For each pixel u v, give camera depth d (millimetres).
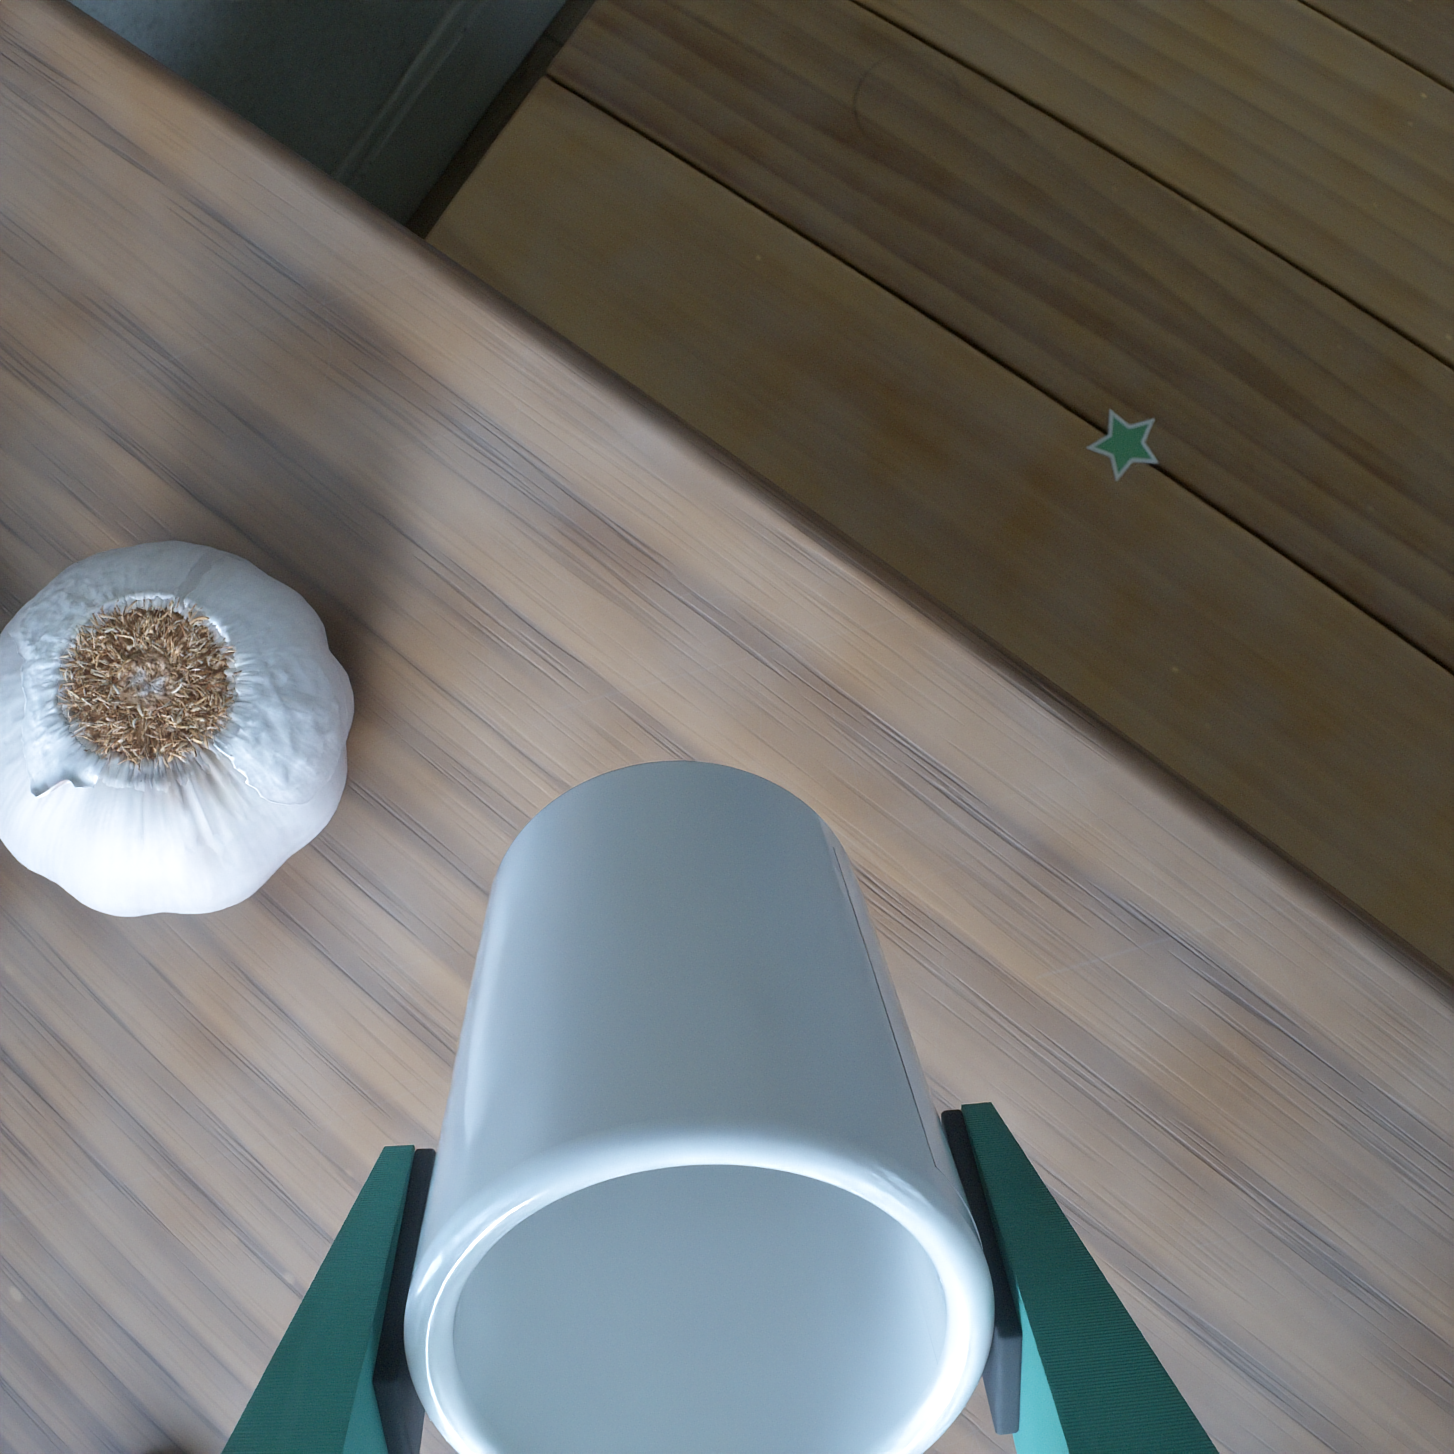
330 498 284
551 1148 128
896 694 256
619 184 845
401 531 280
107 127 304
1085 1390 125
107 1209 283
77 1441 281
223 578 257
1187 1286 236
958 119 802
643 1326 164
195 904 250
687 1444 153
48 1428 283
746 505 265
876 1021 150
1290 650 739
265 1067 277
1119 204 777
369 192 1367
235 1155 277
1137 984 242
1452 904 711
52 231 305
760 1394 157
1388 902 719
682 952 148
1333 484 741
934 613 256
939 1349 142
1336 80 755
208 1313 276
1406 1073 231
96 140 305
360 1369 133
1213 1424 233
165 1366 278
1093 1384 125
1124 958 243
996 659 253
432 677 276
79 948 289
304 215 291
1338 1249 231
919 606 257
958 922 250
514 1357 151
